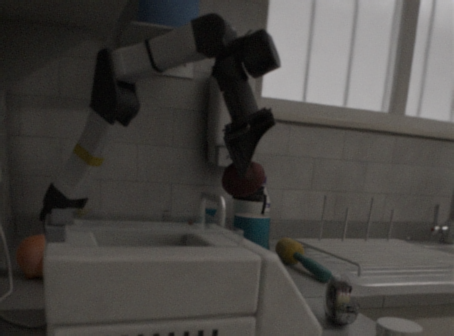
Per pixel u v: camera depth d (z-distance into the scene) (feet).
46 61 2.732
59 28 2.698
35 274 2.776
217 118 4.020
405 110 5.428
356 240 4.551
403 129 4.991
